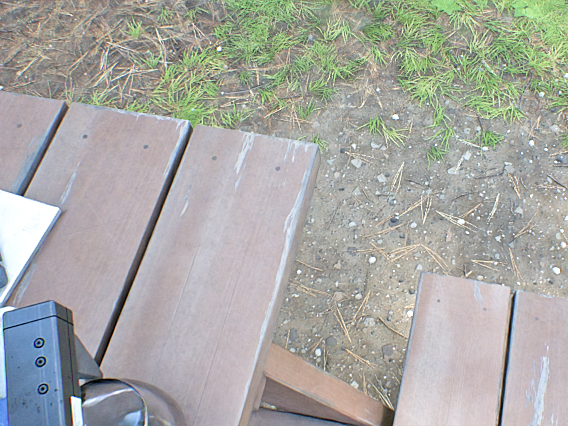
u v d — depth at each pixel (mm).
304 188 663
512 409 869
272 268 622
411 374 892
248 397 573
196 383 573
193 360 582
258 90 1653
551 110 1611
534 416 864
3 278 601
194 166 676
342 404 824
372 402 891
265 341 601
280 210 651
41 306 368
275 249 631
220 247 633
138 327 597
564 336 914
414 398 877
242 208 652
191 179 669
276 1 1790
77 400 367
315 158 683
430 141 1573
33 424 344
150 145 689
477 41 1717
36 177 672
